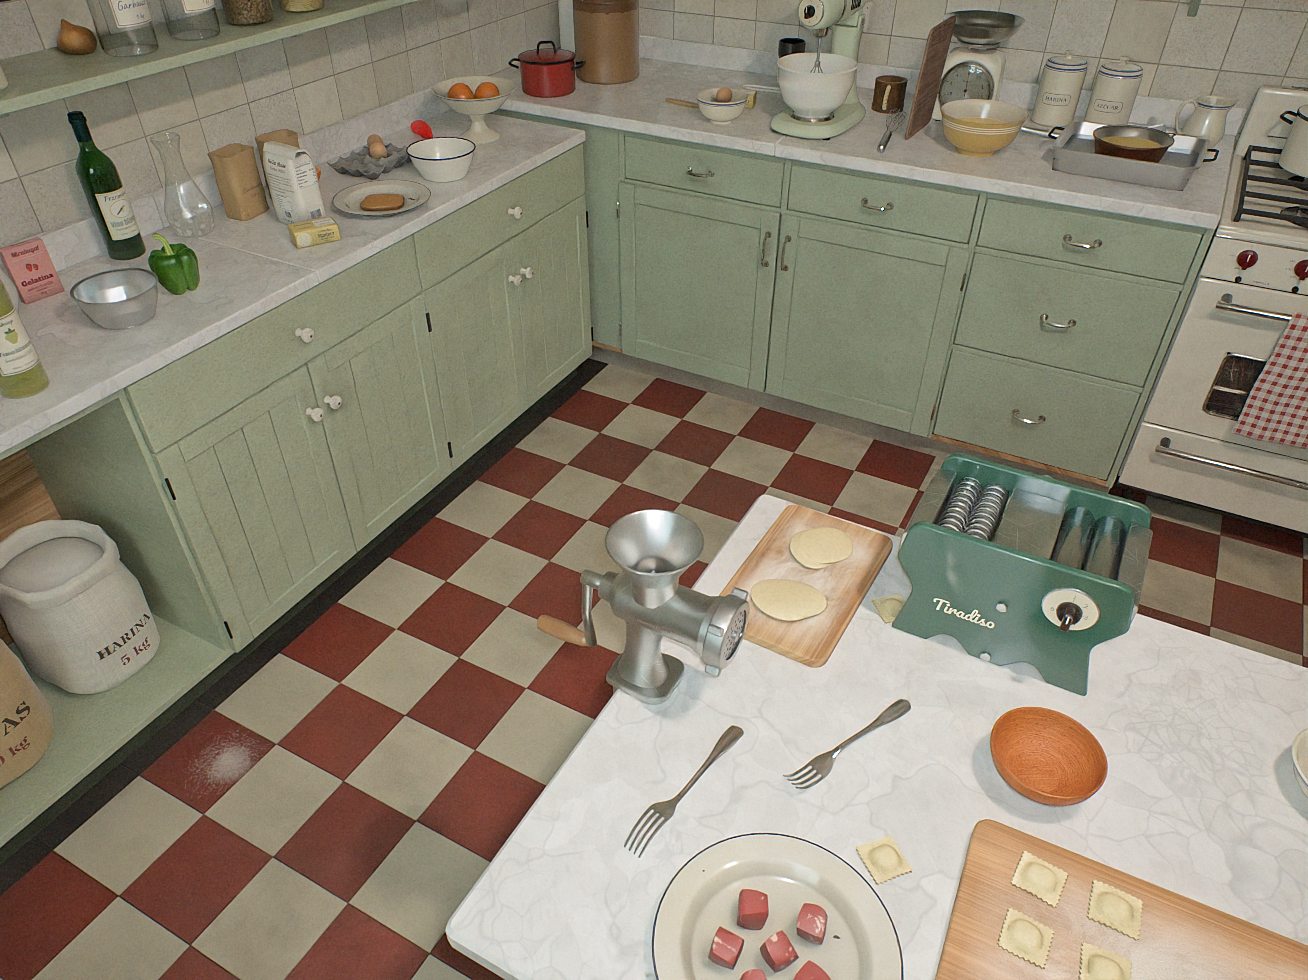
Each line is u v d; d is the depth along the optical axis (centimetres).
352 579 249.9
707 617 102.1
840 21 248.7
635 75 301.7
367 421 232.0
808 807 102.4
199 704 217.2
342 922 176.5
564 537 263.0
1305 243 209.0
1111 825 100.7
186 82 216.4
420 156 247.2
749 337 293.1
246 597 213.8
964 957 87.7
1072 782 103.2
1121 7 253.9
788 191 261.6
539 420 309.6
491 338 268.2
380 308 222.9
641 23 321.6
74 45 182.6
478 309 258.5
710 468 288.3
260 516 210.0
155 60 182.2
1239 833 100.0
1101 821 101.1
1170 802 102.9
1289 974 86.7
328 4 223.1
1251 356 226.7
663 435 302.4
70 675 198.6
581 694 218.8
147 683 208.0
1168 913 91.1
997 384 262.6
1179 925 90.2
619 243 299.0
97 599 194.1
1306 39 239.2
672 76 306.7
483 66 304.2
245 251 209.2
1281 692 114.9
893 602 125.5
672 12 314.2
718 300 291.1
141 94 208.1
